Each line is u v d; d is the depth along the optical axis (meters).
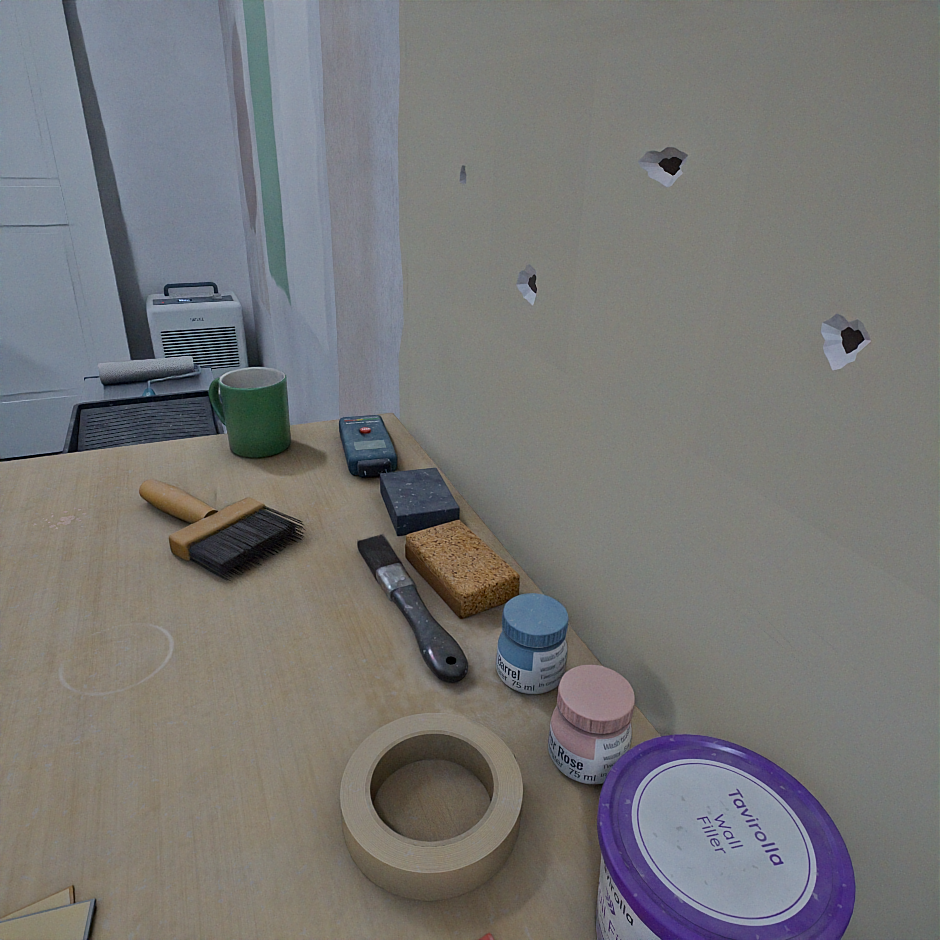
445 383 0.856
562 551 0.636
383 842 0.381
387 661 0.543
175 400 1.565
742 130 0.370
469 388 0.785
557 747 0.448
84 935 0.351
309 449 0.886
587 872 0.395
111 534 0.692
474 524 0.735
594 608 0.597
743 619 0.427
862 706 0.355
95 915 0.364
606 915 0.335
